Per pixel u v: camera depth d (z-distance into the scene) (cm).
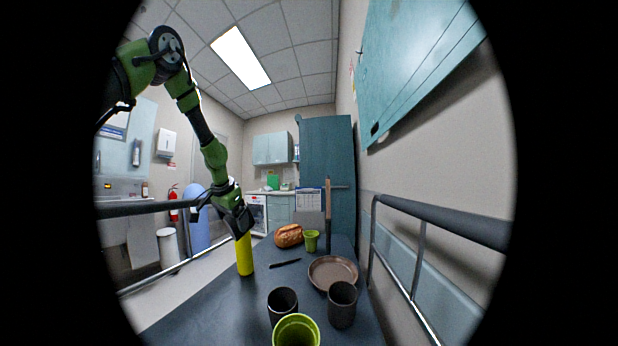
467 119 10.4
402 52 23.0
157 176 102.8
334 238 73.3
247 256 39.6
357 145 103.4
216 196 24.5
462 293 7.6
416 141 28.1
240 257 38.2
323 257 49.6
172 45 7.4
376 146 61.3
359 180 101.4
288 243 63.6
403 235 34.3
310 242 58.4
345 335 18.4
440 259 16.1
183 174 149.6
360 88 69.4
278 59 157.2
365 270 73.1
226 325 18.6
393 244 37.6
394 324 27.3
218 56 125.5
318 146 105.6
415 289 15.7
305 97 257.0
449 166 16.2
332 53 148.2
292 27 111.3
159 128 103.1
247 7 79.3
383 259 33.2
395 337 23.9
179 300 60.3
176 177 135.9
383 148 52.7
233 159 287.3
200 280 96.7
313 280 38.4
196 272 106.1
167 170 119.8
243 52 133.4
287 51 145.2
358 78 70.5
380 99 43.7
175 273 88.0
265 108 288.1
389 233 42.5
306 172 106.6
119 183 45.5
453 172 15.0
